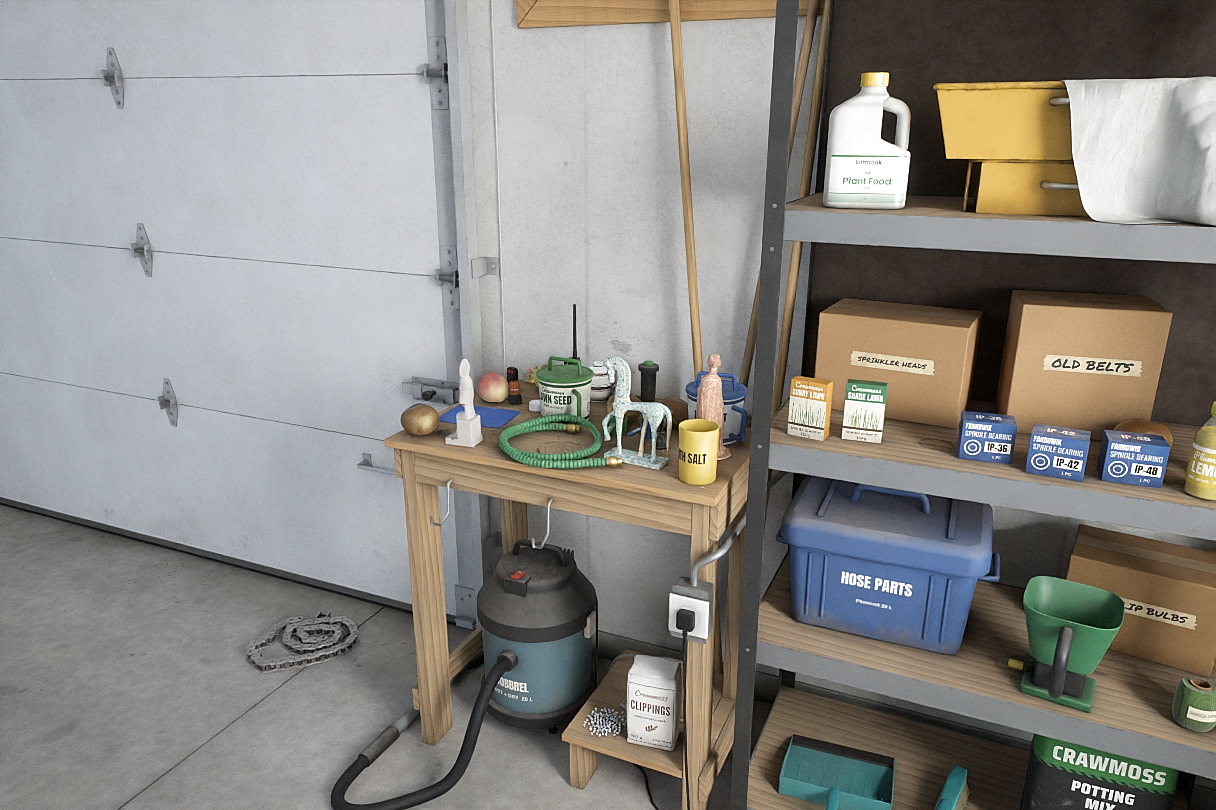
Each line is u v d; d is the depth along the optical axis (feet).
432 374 8.389
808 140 6.358
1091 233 4.448
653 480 5.838
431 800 6.887
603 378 7.357
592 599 7.485
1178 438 5.623
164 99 8.774
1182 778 6.582
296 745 7.488
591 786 7.036
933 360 5.704
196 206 9.011
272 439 9.548
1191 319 5.693
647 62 6.860
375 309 8.443
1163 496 4.746
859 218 4.885
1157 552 5.883
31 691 8.199
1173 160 4.392
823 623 6.074
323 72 7.910
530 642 7.141
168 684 8.295
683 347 7.425
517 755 7.375
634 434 6.417
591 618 7.382
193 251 9.211
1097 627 5.414
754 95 6.599
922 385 5.782
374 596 9.580
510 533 8.279
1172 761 5.037
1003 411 5.804
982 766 6.821
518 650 7.219
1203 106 4.271
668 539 8.035
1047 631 5.167
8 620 9.353
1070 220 4.564
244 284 9.051
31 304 10.564
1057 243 4.522
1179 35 5.305
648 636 8.442
